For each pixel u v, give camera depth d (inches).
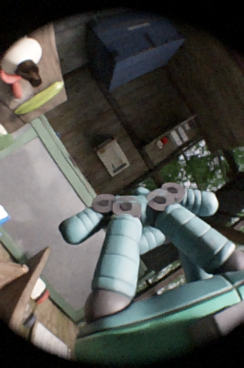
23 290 13.75
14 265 18.05
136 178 79.75
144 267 33.11
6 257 26.54
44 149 27.72
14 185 26.86
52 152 27.72
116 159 74.86
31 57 7.90
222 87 58.80
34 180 27.62
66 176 28.49
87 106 72.29
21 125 24.01
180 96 82.73
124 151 77.50
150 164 79.82
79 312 30.35
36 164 27.55
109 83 59.94
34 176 27.58
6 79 12.76
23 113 19.77
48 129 27.45
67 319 30.10
